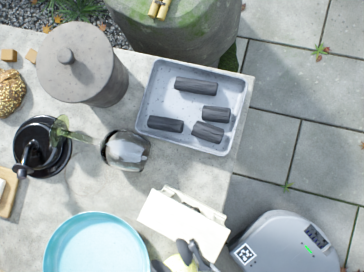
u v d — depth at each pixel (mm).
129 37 991
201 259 405
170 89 670
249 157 1307
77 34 548
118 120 687
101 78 540
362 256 1223
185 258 401
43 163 667
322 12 1301
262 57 1323
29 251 698
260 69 1321
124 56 694
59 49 547
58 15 1474
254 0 1343
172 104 668
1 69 719
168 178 664
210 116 629
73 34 549
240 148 1314
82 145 695
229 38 1037
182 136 661
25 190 708
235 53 1339
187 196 637
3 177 698
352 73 1269
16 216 707
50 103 712
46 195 700
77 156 695
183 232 511
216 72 628
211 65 1352
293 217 1119
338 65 1278
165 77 674
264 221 1147
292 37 1312
